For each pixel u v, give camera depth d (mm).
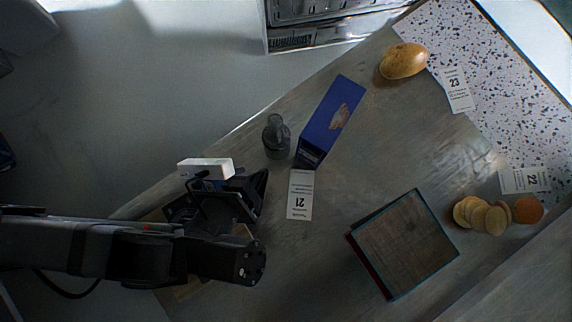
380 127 813
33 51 1775
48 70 1758
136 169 1674
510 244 770
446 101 826
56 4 1821
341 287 750
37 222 426
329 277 754
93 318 1556
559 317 347
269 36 1581
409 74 795
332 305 744
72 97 1734
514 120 818
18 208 442
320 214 777
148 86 1748
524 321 346
